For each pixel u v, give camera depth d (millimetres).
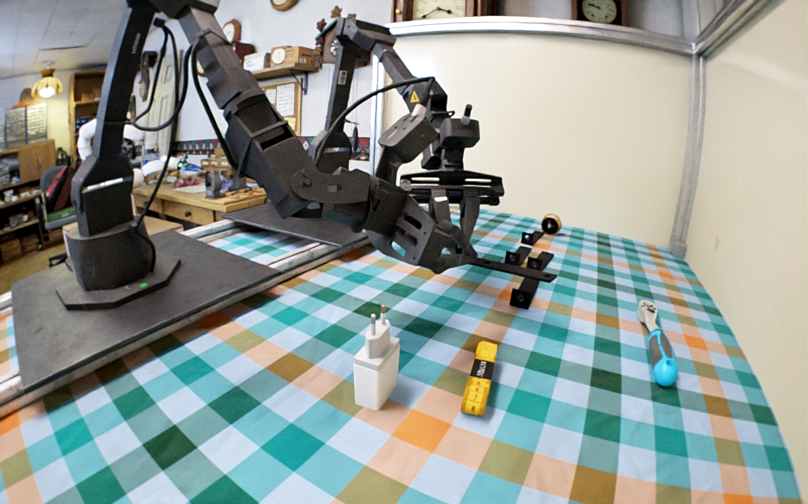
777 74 267
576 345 403
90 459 184
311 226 710
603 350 390
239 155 314
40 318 292
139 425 236
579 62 829
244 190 1647
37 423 190
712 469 192
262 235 762
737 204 459
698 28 704
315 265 604
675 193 794
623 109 809
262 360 355
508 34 903
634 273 645
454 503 210
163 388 288
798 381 195
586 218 959
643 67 736
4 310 319
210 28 255
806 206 230
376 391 291
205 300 393
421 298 515
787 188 279
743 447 200
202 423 258
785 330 251
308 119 1893
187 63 261
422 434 275
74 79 2753
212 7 283
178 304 377
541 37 858
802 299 224
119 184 395
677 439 237
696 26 710
